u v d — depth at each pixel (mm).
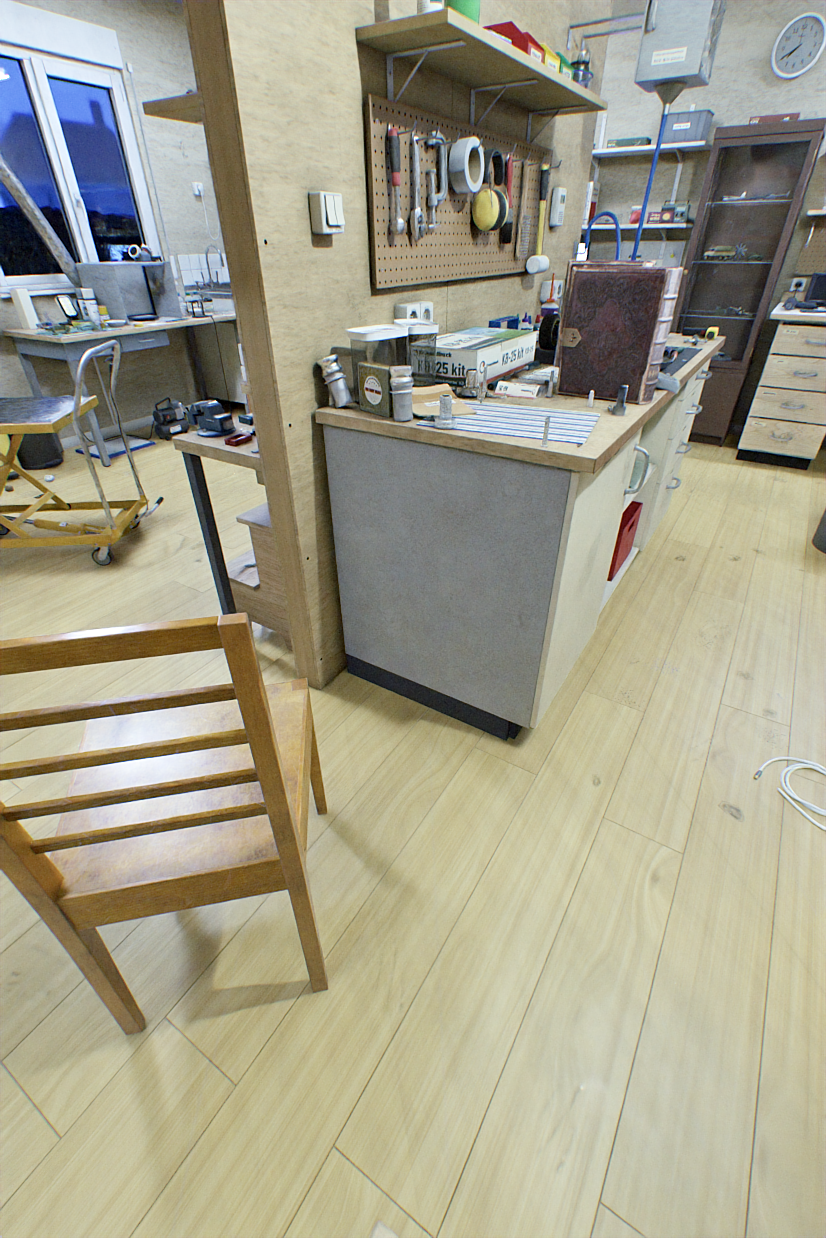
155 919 1182
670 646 1958
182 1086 948
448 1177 855
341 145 1183
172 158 3888
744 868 1269
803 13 2930
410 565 1452
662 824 1365
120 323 3406
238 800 914
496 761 1533
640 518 2289
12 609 2182
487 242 1762
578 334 1352
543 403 1382
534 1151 878
